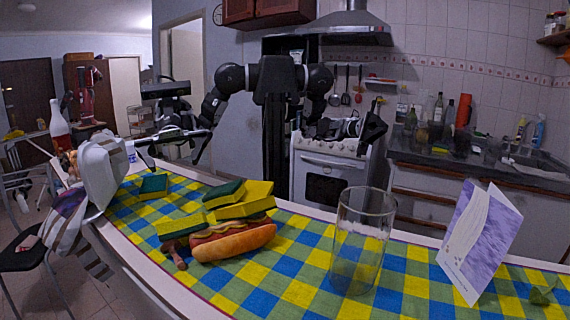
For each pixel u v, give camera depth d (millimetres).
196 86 3358
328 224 438
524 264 274
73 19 2543
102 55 3478
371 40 1372
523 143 1181
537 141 1042
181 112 605
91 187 352
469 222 257
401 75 1513
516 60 1058
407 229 1112
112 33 3845
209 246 315
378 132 547
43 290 903
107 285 1081
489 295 236
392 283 289
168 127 468
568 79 799
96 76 2026
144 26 3927
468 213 260
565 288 202
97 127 1806
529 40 964
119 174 459
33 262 655
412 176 1024
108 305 960
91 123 1812
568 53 736
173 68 2926
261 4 1503
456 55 1270
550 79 960
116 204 468
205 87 2470
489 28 1087
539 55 957
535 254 769
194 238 322
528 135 1149
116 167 447
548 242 721
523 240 795
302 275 313
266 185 549
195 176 650
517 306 205
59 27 2663
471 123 1358
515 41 1020
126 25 3599
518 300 213
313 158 1368
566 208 647
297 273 317
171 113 491
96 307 924
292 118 2065
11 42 2148
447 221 990
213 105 696
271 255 354
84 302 929
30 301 801
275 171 830
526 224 774
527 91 1076
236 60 2165
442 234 1020
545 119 1050
